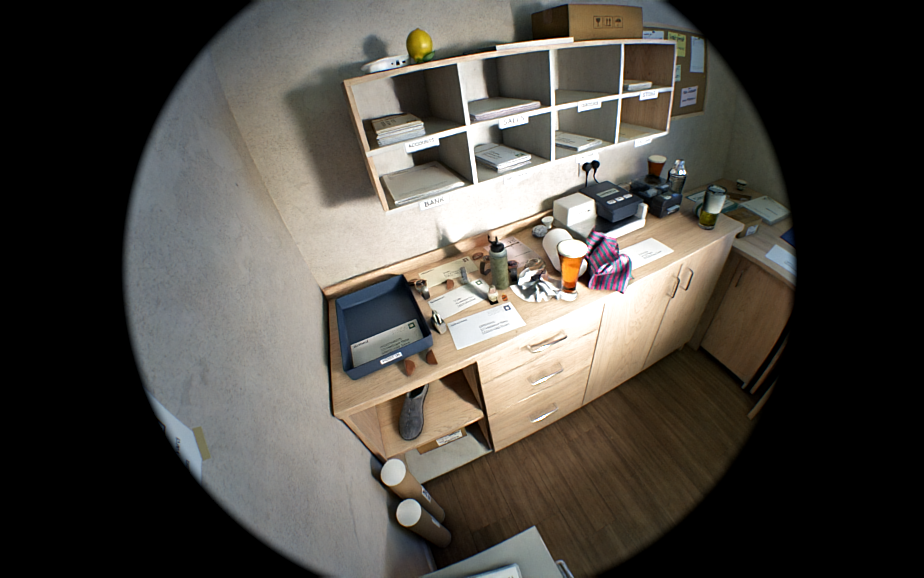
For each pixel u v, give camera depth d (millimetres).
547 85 732
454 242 1238
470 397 1139
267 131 796
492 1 823
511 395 1053
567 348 1027
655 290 1065
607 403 1475
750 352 1248
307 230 990
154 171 350
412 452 1341
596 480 1199
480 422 1299
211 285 437
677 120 1349
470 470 1333
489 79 932
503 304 954
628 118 1068
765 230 1233
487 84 938
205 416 318
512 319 895
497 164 809
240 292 525
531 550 568
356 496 674
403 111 892
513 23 879
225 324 441
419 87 872
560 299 933
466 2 803
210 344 385
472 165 759
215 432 323
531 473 1278
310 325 860
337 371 842
